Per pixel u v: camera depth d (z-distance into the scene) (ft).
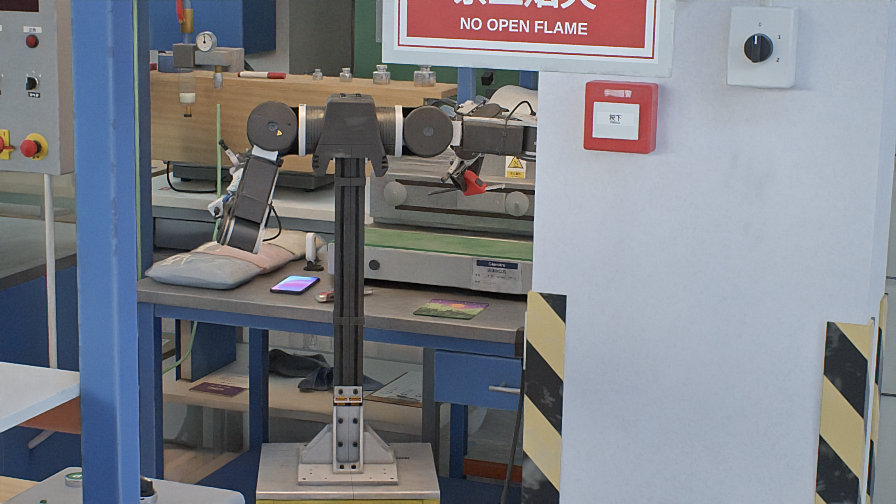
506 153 11.220
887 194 7.517
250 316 12.672
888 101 7.208
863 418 7.249
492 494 13.968
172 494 6.405
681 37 7.239
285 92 15.123
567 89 7.456
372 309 12.353
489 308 12.458
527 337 7.716
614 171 7.449
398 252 12.931
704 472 7.556
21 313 13.433
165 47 24.741
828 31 7.021
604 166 7.461
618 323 7.570
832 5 6.996
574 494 7.794
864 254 7.136
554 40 4.010
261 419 14.907
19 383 4.965
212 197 15.716
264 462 11.664
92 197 4.843
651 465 7.637
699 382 7.489
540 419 7.767
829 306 7.227
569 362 7.685
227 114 15.365
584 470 7.755
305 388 16.477
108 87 4.760
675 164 7.348
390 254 12.957
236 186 11.633
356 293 11.363
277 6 25.225
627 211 7.461
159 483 6.523
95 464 5.007
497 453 15.242
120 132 4.817
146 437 13.168
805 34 7.056
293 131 11.025
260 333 14.754
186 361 16.793
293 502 11.108
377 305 12.479
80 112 4.806
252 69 24.945
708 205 7.330
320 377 16.717
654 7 3.913
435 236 13.396
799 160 7.159
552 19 4.003
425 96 14.666
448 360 12.118
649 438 7.617
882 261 7.574
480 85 24.341
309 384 16.507
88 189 4.843
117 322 4.896
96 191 4.835
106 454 4.987
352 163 11.154
